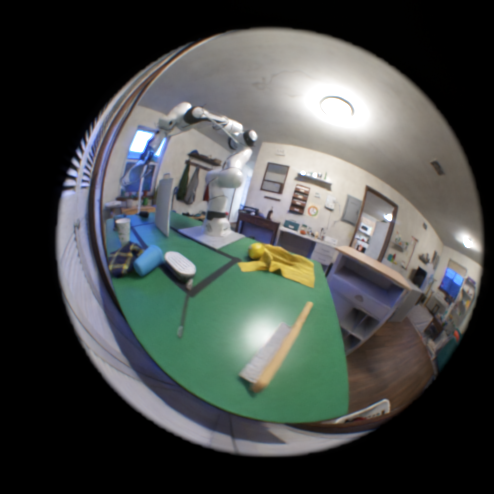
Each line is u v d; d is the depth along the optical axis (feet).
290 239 7.420
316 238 6.419
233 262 1.511
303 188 6.644
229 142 1.902
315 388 0.271
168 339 0.356
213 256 1.493
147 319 0.369
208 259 1.384
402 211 4.832
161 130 0.589
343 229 6.615
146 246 1.038
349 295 2.411
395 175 3.396
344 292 2.527
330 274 2.871
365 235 17.135
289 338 0.575
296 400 0.201
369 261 2.345
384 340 2.215
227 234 2.310
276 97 2.108
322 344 0.625
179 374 0.192
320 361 0.477
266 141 6.266
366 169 4.984
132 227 1.238
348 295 2.432
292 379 0.352
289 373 0.395
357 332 2.078
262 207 7.620
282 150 6.216
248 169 13.829
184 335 0.447
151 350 0.210
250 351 0.517
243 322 0.730
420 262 4.631
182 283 0.851
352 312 2.937
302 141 5.235
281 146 6.301
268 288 1.209
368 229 15.683
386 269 2.091
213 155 7.537
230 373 0.336
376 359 1.482
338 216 6.532
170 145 3.670
